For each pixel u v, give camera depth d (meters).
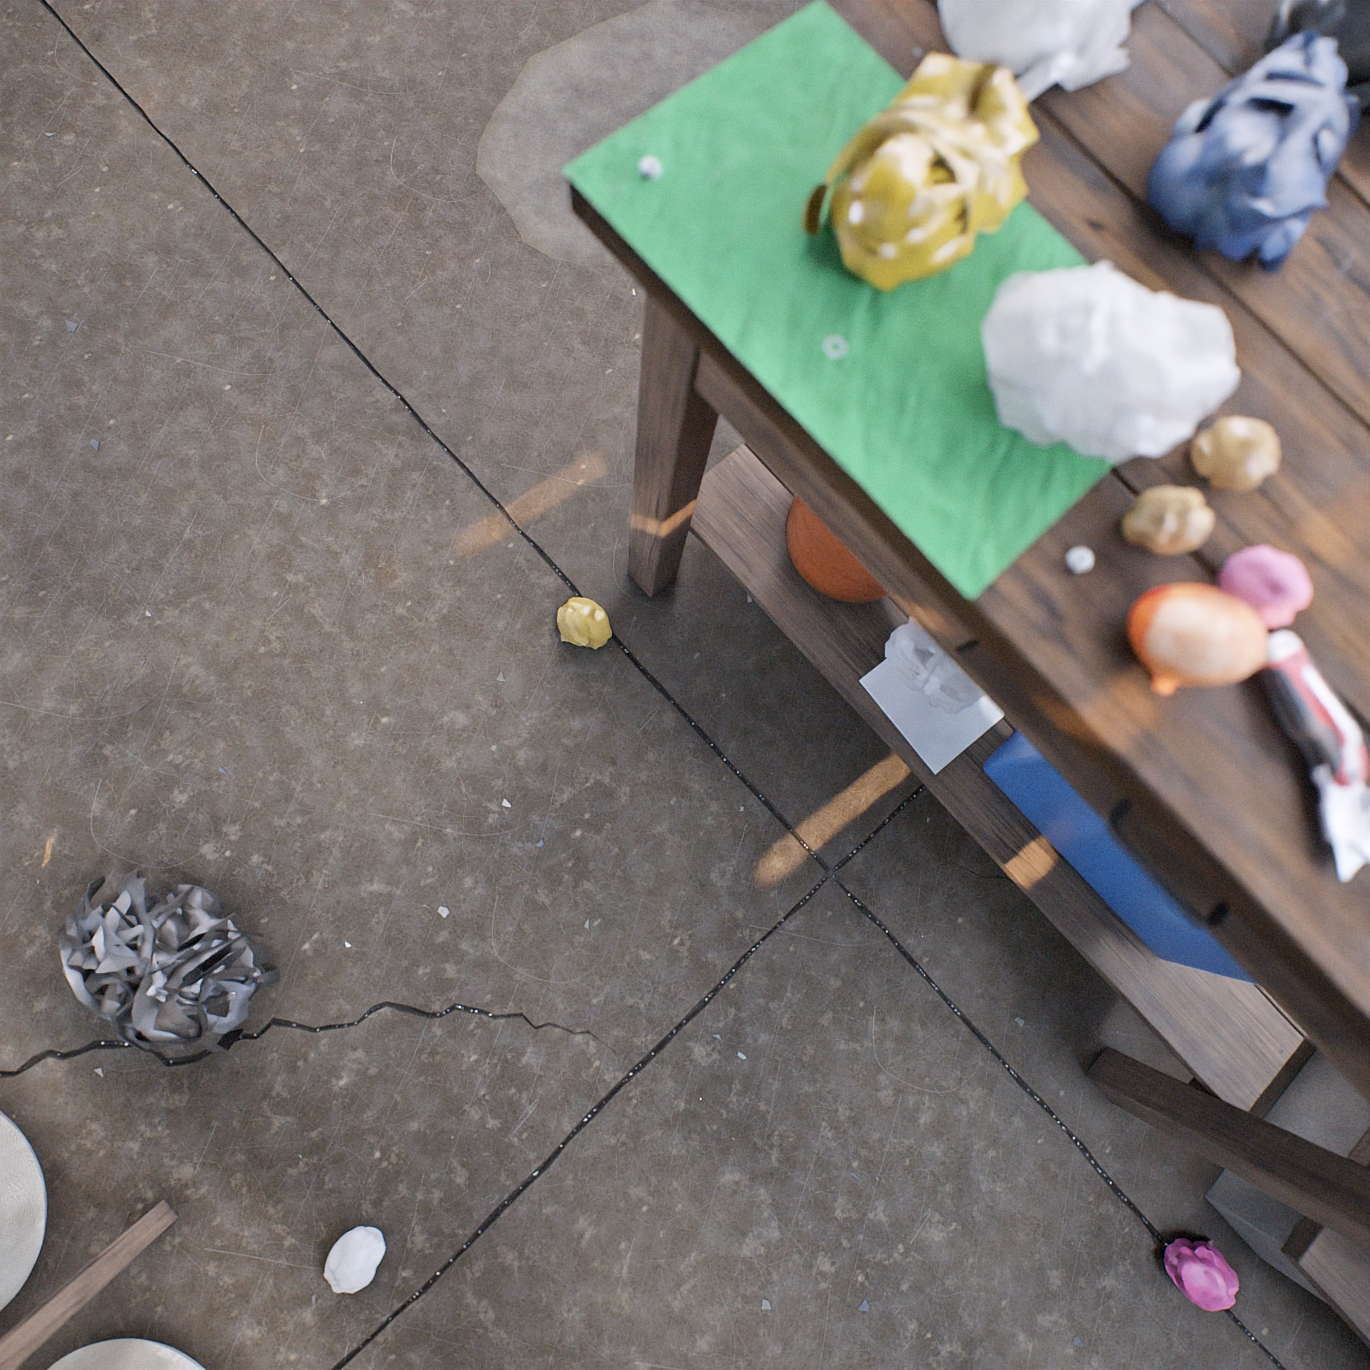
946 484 0.476
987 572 0.468
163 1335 1.014
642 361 0.677
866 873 1.228
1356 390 0.525
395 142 1.387
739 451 1.104
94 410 1.237
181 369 1.265
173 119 1.349
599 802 1.205
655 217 0.490
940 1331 1.114
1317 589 0.492
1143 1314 1.148
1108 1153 1.186
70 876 1.106
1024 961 1.229
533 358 1.336
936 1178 1.153
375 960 1.127
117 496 1.215
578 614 1.202
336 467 1.262
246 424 1.259
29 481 1.205
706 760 1.235
